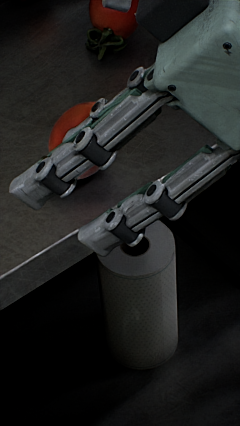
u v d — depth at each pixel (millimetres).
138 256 1397
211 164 563
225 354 1544
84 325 1598
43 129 988
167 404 1491
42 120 997
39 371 1544
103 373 1535
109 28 1038
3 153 968
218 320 1588
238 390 1500
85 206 915
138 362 1522
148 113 543
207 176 569
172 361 1542
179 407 1486
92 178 938
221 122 534
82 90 1023
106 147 560
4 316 1620
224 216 1898
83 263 1684
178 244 1699
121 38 1047
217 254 1861
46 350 1570
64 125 900
